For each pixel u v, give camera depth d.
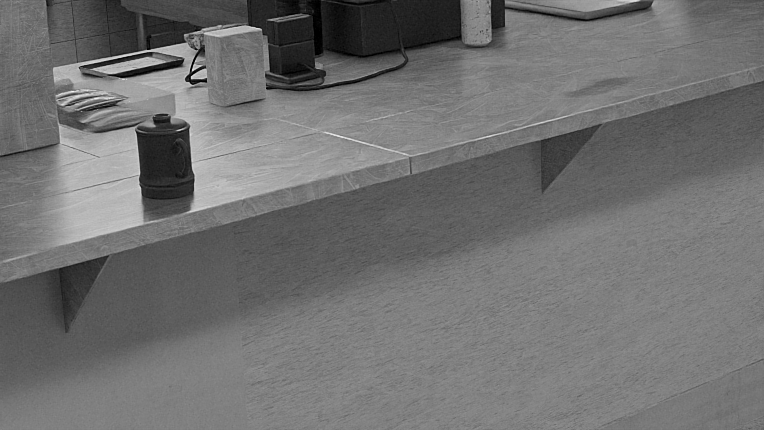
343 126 3.167
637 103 3.288
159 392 3.024
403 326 3.363
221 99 3.352
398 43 3.788
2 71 3.025
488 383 3.546
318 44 3.753
